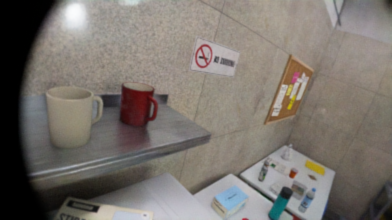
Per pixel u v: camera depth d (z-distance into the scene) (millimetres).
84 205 350
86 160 283
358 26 1967
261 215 1025
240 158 1466
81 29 371
